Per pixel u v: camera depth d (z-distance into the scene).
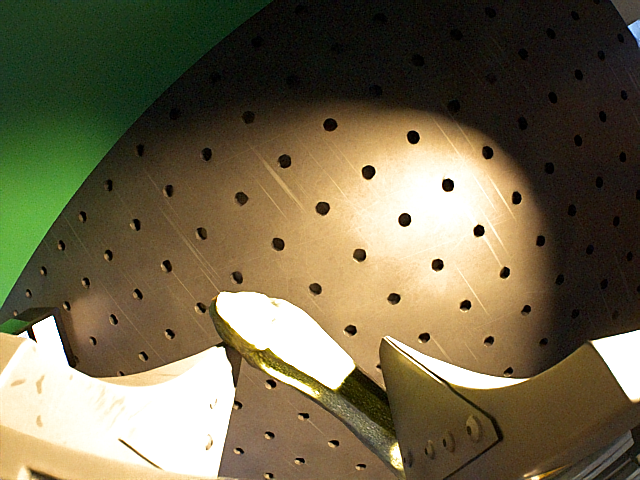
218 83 0.258
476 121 0.257
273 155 0.267
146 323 0.294
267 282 0.283
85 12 0.127
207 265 0.283
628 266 0.272
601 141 0.253
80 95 0.180
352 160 0.266
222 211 0.275
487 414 0.054
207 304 0.288
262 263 0.281
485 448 0.052
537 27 0.238
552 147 0.257
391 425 0.119
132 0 0.145
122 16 0.150
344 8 0.244
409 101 0.256
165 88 0.256
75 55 0.147
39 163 0.197
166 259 0.283
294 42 0.251
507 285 0.278
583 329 0.284
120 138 0.267
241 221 0.276
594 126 0.251
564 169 0.260
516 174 0.262
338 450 0.311
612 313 0.281
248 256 0.280
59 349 0.281
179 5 0.177
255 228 0.276
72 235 0.283
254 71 0.256
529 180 0.263
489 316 0.283
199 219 0.276
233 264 0.282
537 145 0.257
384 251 0.276
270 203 0.273
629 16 0.330
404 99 0.256
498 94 0.252
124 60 0.186
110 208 0.277
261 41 0.262
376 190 0.269
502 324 0.284
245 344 0.110
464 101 0.254
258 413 0.306
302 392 0.129
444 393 0.073
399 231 0.273
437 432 0.075
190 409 0.078
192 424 0.078
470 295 0.281
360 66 0.253
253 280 0.283
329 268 0.280
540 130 0.255
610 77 0.241
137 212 0.277
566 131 0.254
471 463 0.057
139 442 0.051
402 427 0.104
